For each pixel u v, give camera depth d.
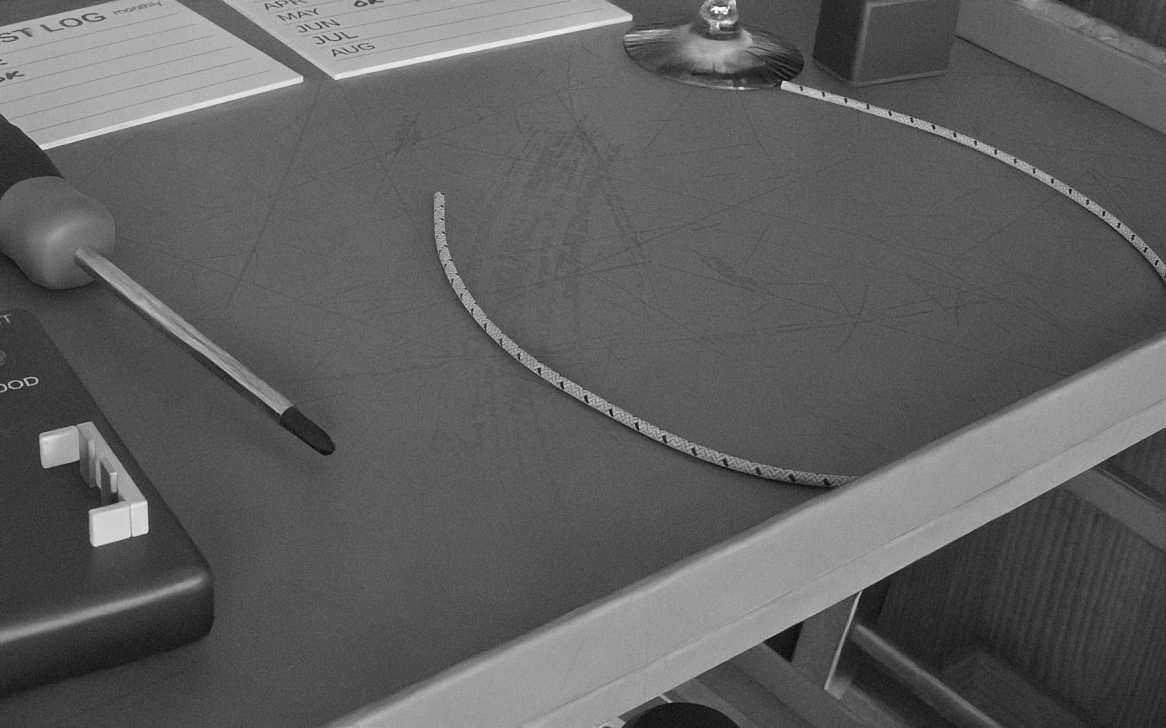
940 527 0.461
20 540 0.381
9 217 0.501
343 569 0.419
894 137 0.644
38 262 0.495
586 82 0.657
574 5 0.712
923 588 1.498
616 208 0.579
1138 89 0.674
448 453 0.461
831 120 0.651
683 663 0.411
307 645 0.397
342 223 0.554
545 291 0.532
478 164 0.595
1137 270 0.580
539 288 0.533
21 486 0.396
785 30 0.718
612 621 0.386
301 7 0.686
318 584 0.414
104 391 0.469
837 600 0.444
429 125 0.616
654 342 0.515
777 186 0.603
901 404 0.500
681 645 0.408
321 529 0.431
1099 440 0.499
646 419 0.482
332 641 0.399
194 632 0.385
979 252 0.579
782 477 0.463
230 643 0.395
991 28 0.717
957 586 1.536
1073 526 1.495
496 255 0.547
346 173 0.581
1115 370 0.487
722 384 0.500
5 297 0.501
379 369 0.490
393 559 0.424
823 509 0.421
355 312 0.513
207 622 0.387
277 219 0.552
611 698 0.399
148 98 0.609
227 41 0.654
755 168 0.613
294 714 0.379
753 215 0.584
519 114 0.630
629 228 0.569
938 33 0.683
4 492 0.394
